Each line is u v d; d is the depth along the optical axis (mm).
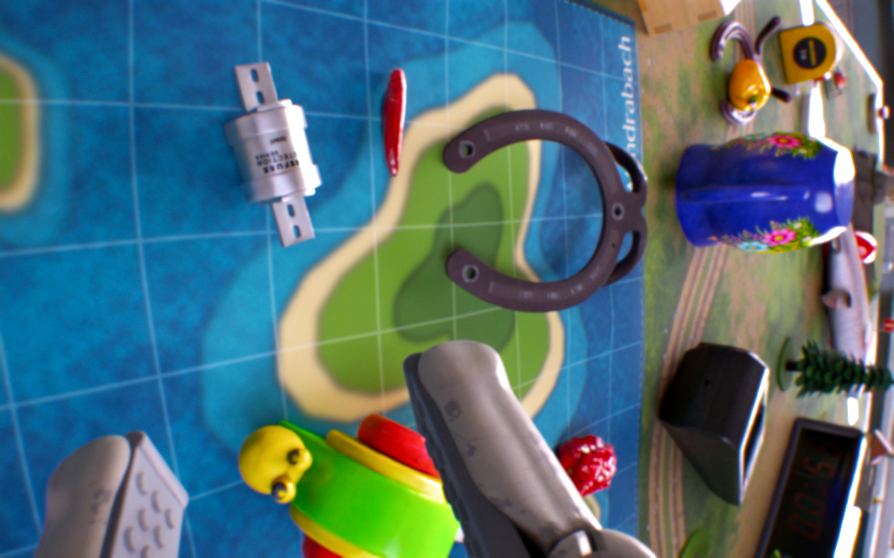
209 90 180
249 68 173
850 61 920
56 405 152
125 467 60
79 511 54
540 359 308
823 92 761
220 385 188
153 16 164
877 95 1070
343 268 221
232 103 186
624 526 388
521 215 291
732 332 518
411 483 176
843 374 594
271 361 202
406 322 244
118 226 163
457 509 56
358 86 220
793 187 335
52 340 151
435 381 67
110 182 161
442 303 257
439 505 177
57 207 150
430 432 67
